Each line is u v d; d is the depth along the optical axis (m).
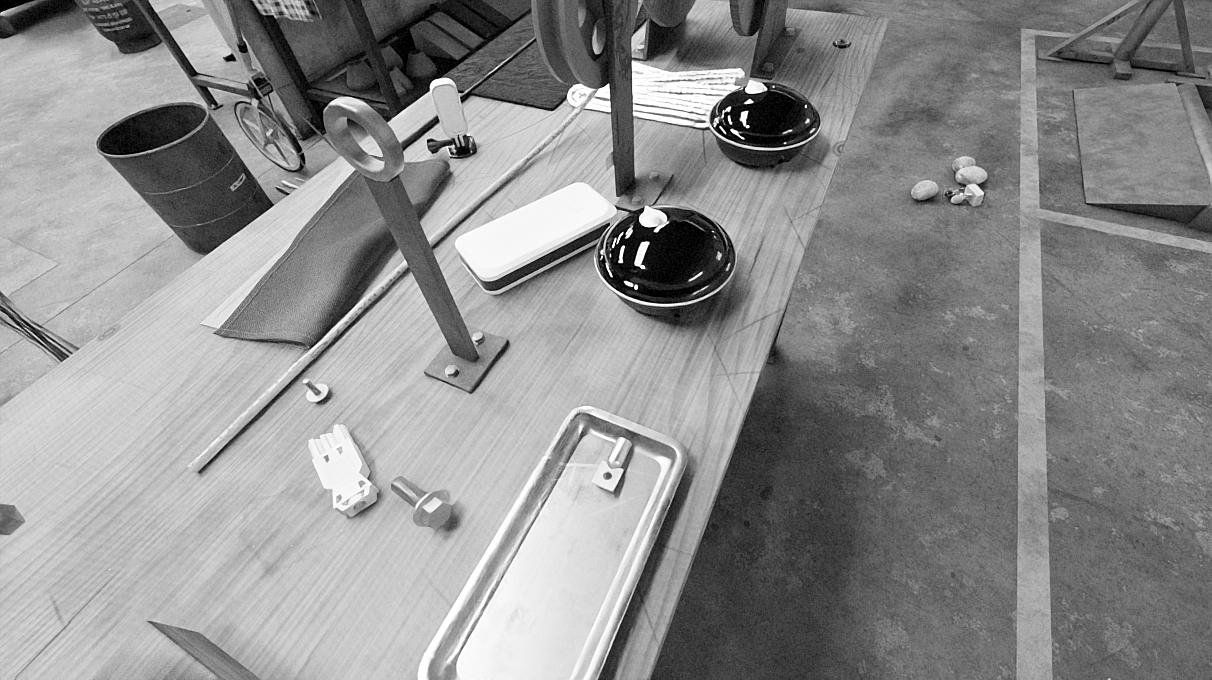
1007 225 1.759
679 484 0.370
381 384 0.442
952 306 1.553
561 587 0.330
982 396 1.358
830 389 1.399
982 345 1.458
